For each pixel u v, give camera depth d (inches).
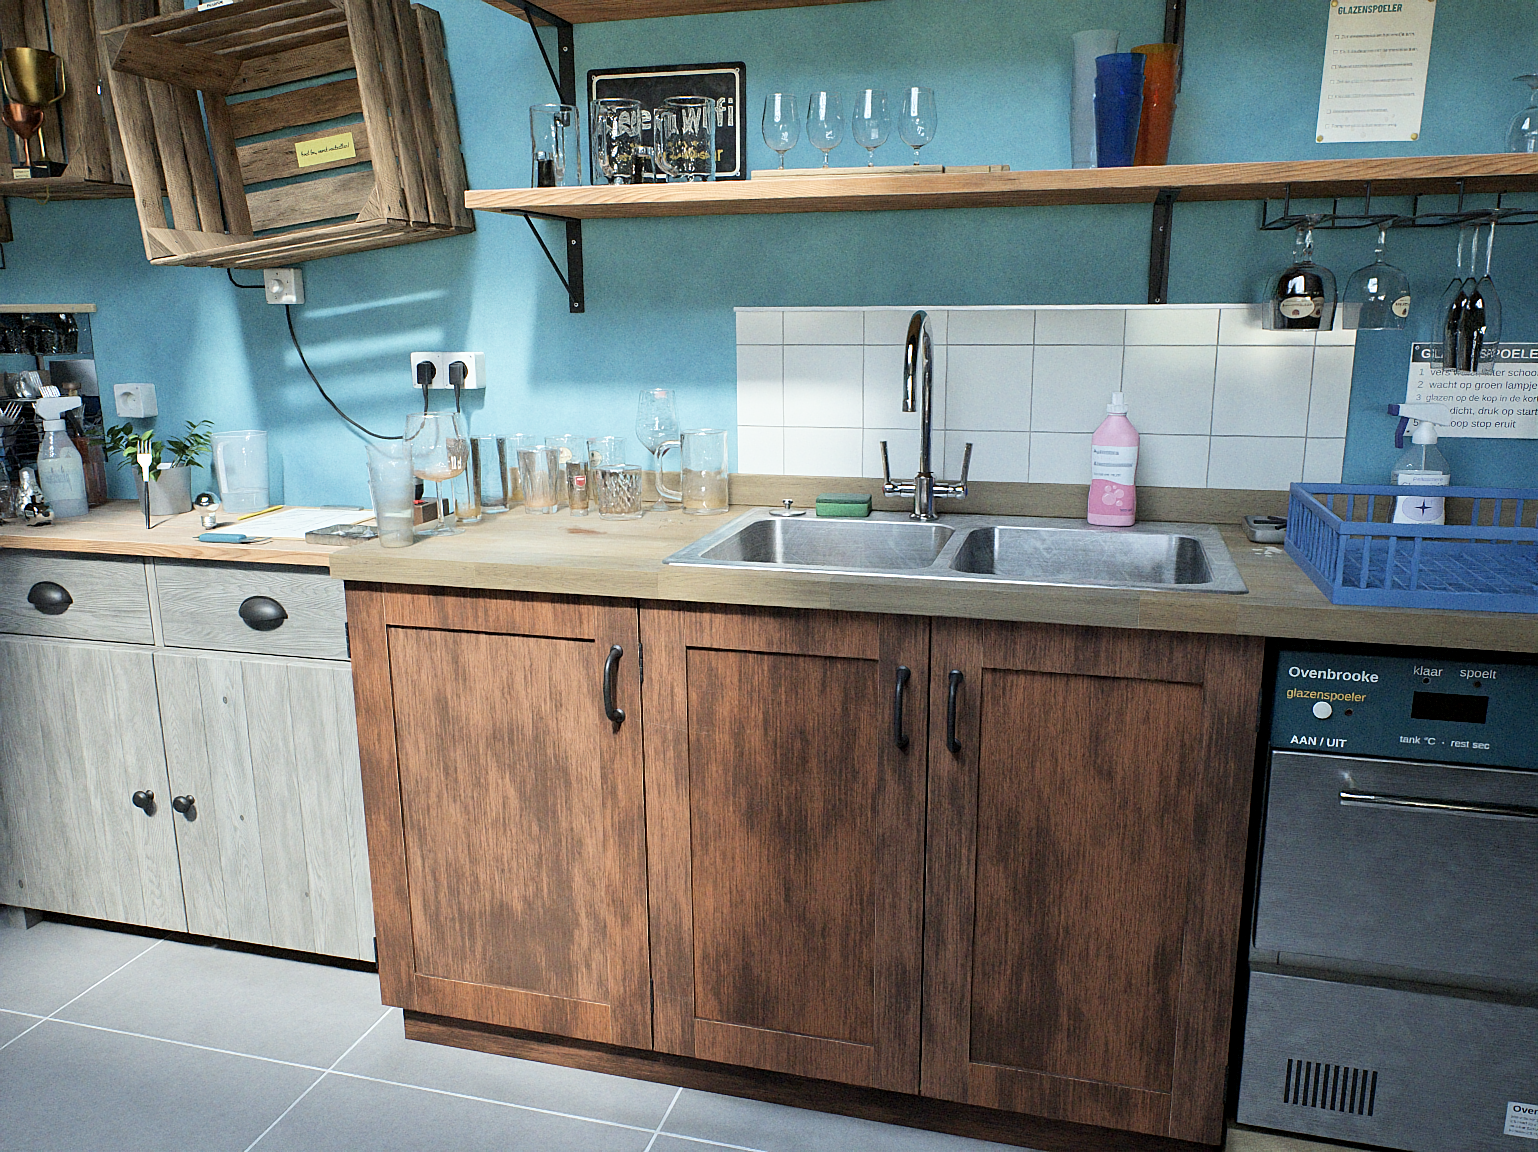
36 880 95.57
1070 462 82.50
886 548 81.95
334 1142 73.43
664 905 72.90
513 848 75.34
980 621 63.72
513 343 92.14
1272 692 62.52
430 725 75.00
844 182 71.32
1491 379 74.68
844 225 83.45
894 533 81.62
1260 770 65.25
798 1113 75.75
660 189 74.41
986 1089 69.74
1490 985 62.99
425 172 83.99
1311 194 72.62
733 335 87.32
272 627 84.92
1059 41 77.23
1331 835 62.34
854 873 69.32
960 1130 73.43
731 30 82.62
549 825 74.24
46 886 95.41
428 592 72.55
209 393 100.59
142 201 84.14
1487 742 59.30
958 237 81.57
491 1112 76.06
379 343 95.25
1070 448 82.29
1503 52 70.93
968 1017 69.02
